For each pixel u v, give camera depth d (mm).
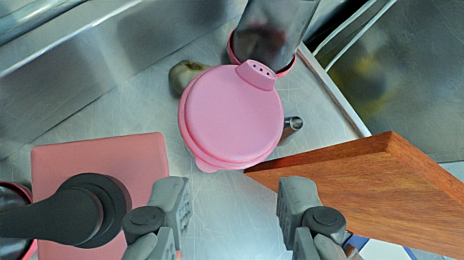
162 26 235
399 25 744
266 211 293
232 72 191
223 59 317
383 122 1027
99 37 187
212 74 187
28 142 247
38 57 159
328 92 339
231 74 191
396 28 758
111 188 118
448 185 106
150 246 69
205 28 303
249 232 284
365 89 1007
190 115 178
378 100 985
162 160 157
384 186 132
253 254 280
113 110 277
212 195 283
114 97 280
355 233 291
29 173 245
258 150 184
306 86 336
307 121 326
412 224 163
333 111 338
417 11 677
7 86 161
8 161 242
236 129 183
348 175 144
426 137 892
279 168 202
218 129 180
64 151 144
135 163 149
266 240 286
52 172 138
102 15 172
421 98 825
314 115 330
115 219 116
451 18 618
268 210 293
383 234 229
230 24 329
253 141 184
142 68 287
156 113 287
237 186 291
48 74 181
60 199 91
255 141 185
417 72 785
